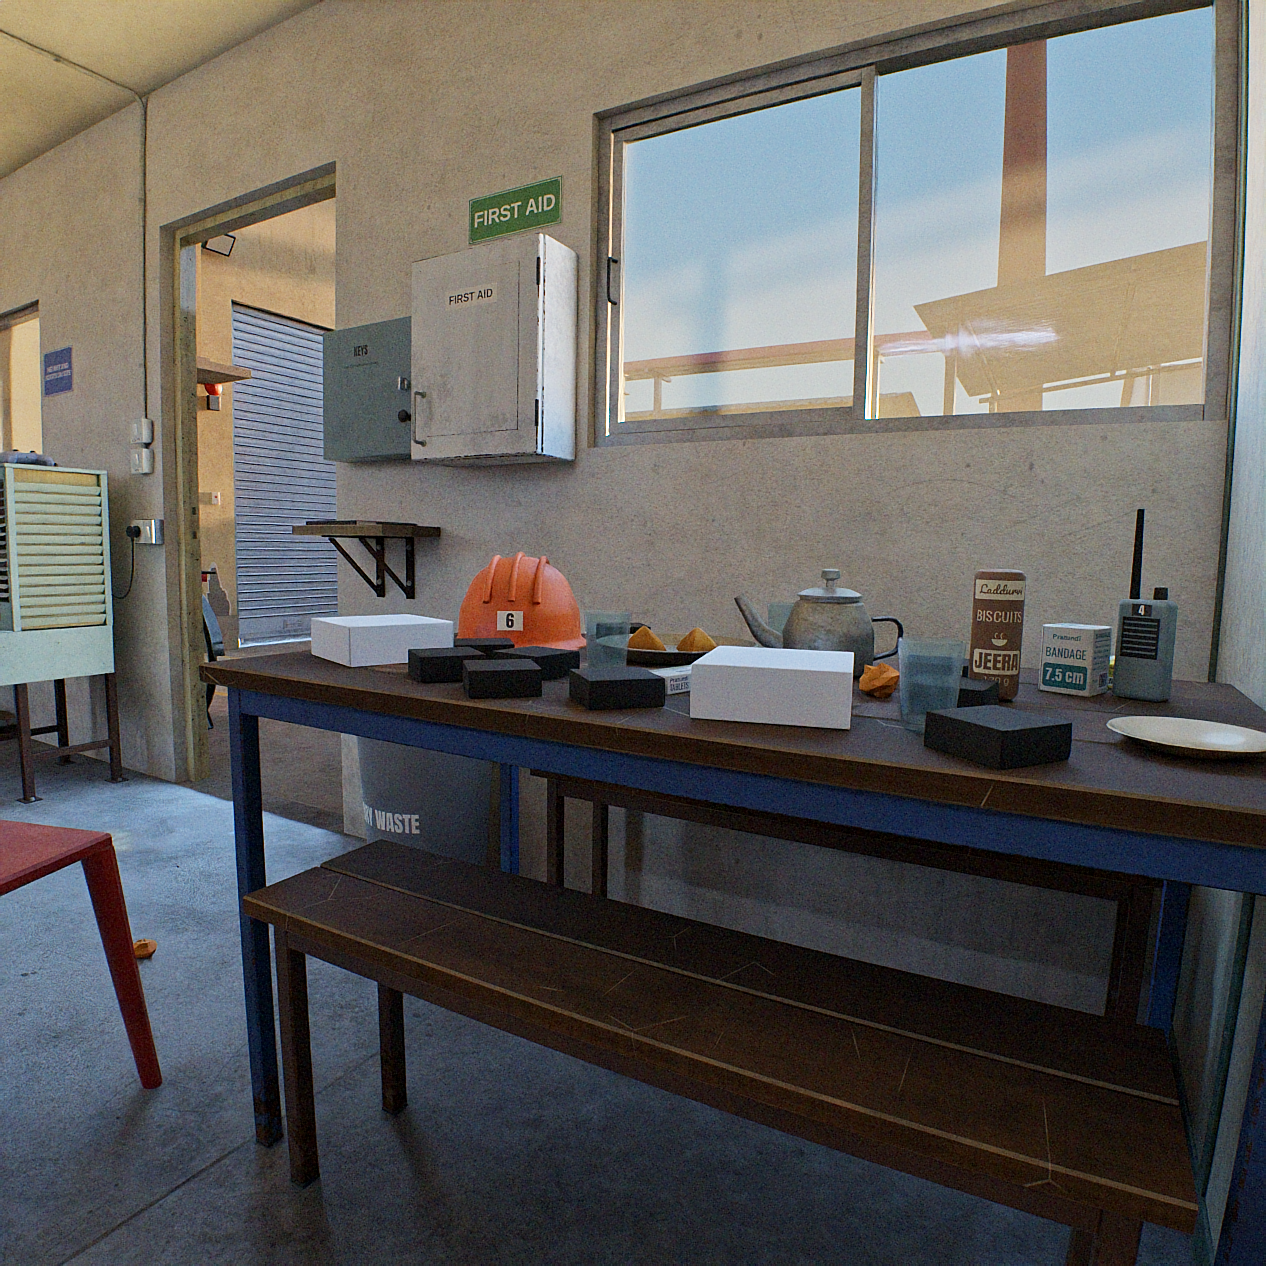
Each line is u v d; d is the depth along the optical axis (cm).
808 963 88.7
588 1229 101.8
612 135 185.7
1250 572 109.7
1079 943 147.5
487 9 195.8
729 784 71.7
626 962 88.5
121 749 312.2
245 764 107.9
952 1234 100.8
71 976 157.9
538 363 178.2
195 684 294.1
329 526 207.8
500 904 102.7
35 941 171.2
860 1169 112.8
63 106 275.8
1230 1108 91.4
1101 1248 58.3
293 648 693.5
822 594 103.9
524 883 109.4
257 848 110.3
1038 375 665.6
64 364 311.2
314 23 226.8
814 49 157.2
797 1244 99.6
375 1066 134.6
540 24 188.5
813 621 103.3
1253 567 108.1
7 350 510.7
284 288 696.3
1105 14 135.4
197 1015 147.0
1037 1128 61.8
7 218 330.0
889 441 157.4
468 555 213.2
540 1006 80.0
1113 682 92.9
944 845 130.2
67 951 167.8
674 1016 78.1
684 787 74.0
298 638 769.6
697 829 186.1
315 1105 124.0
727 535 176.2
